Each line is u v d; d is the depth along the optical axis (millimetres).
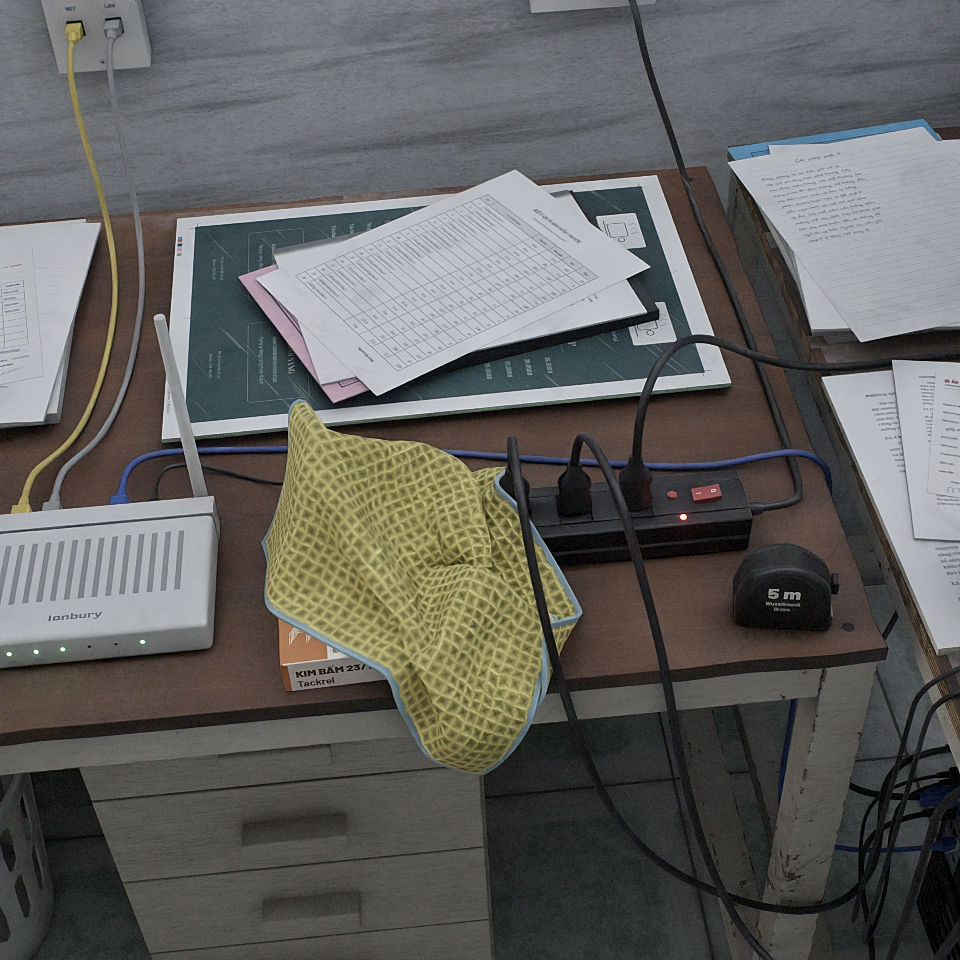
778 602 1053
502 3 1436
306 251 1391
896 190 1407
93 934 1738
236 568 1139
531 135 1540
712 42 1486
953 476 1140
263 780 1335
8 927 1636
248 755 1267
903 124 1498
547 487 1139
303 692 1049
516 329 1294
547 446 1226
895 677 1968
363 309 1322
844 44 1500
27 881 1633
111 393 1296
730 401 1258
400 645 1033
